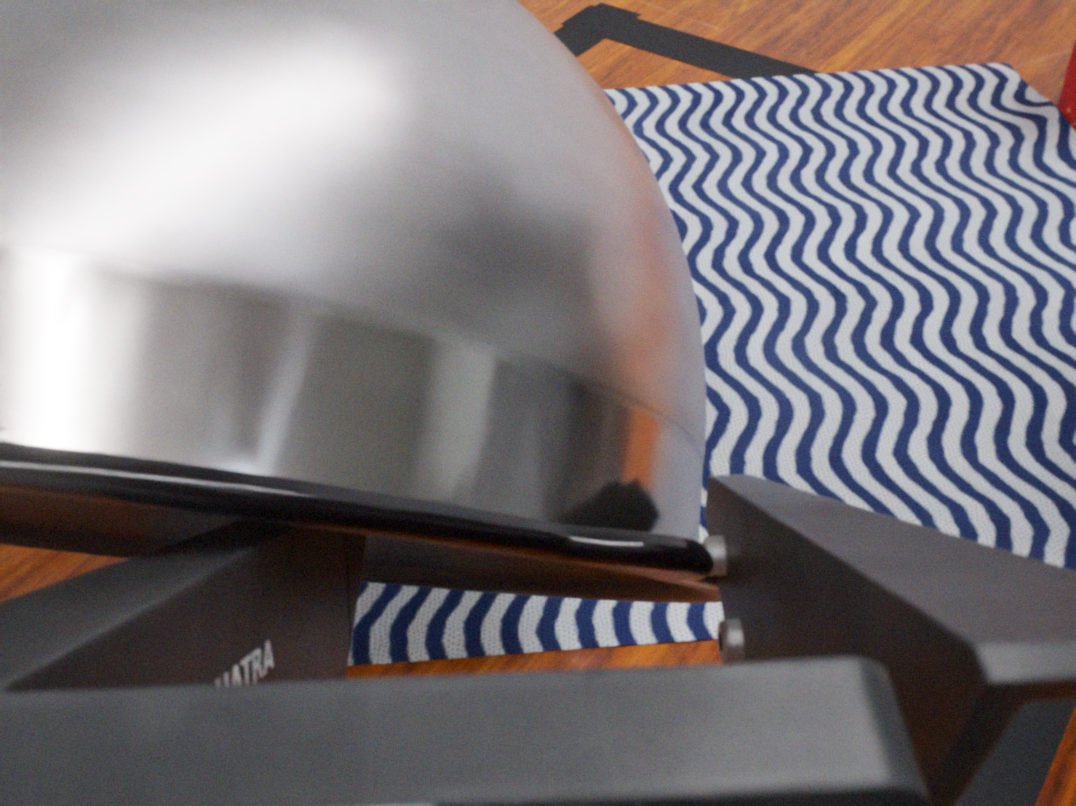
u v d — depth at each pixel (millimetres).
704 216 475
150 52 108
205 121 107
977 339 404
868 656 73
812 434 373
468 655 315
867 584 72
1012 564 75
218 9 114
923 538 87
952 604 63
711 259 451
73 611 73
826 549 83
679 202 484
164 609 76
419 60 125
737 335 414
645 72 582
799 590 93
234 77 111
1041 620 58
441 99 125
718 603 323
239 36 113
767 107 543
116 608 73
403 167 117
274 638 104
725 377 397
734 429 377
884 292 428
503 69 136
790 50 591
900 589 67
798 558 93
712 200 484
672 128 533
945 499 348
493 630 321
